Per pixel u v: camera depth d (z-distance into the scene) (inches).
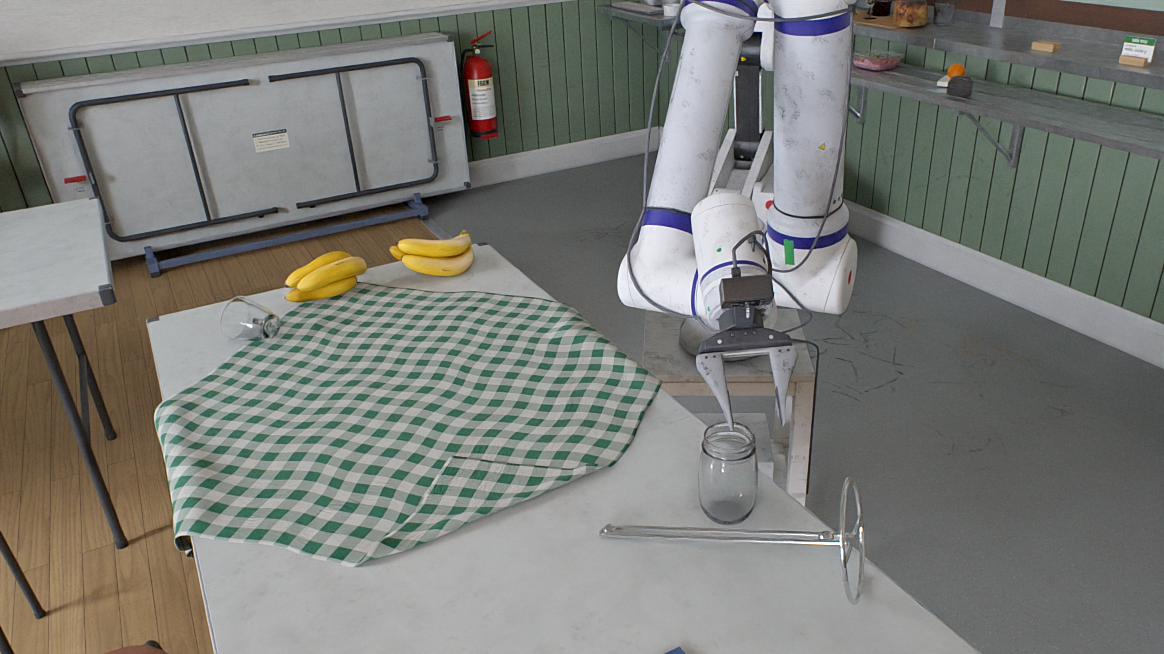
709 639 41.04
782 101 63.02
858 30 144.48
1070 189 121.07
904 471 98.82
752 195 138.76
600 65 196.31
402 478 52.86
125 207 155.08
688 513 48.96
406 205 184.20
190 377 64.79
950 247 141.48
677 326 82.04
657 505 49.67
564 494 50.90
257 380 63.91
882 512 92.90
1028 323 127.80
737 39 59.22
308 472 53.81
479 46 177.41
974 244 137.66
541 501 50.43
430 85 171.95
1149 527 89.25
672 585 44.17
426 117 174.04
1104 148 115.36
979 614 80.12
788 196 66.90
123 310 144.98
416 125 173.73
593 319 134.88
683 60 59.30
